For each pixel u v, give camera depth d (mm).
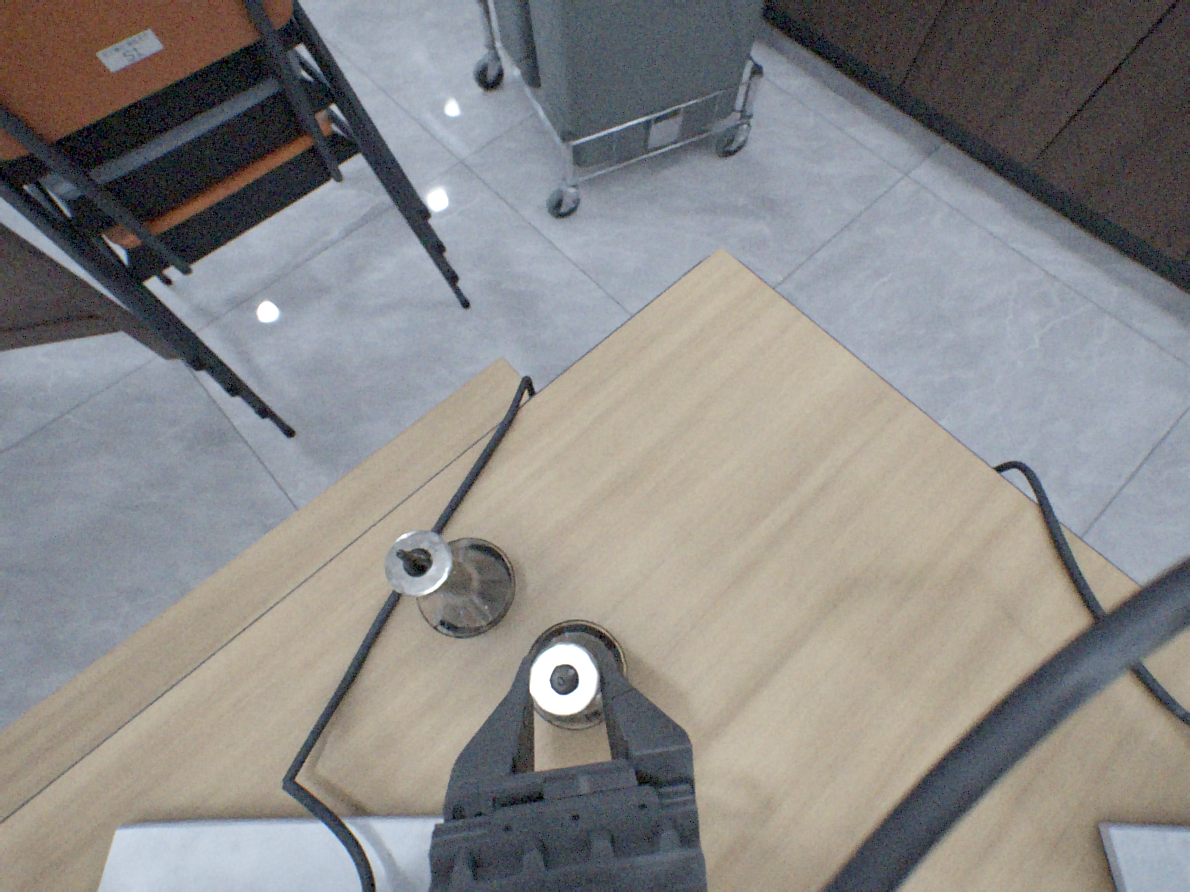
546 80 1221
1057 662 77
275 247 1388
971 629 374
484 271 1367
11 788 610
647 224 1420
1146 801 342
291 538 702
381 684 360
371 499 719
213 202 885
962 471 412
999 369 1285
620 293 1348
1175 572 75
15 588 1106
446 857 170
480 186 1459
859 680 363
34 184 834
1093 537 1153
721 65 1234
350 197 1444
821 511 401
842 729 353
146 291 912
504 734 208
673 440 419
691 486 407
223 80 803
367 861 297
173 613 670
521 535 394
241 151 874
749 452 416
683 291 464
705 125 1370
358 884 315
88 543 1136
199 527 1148
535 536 394
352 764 345
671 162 1491
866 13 1391
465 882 166
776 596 381
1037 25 1173
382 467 734
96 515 1155
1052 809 340
